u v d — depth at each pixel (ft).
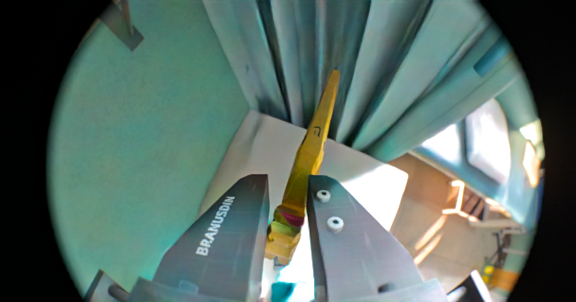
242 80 1.214
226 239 0.191
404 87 0.675
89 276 0.371
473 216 2.909
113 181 0.539
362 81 0.793
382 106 0.853
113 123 0.461
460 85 0.455
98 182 0.453
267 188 0.316
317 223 0.221
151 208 0.843
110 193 0.531
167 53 0.560
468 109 0.469
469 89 0.418
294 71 1.006
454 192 3.734
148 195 0.797
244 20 0.748
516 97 1.326
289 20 0.649
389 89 0.712
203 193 1.381
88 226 0.407
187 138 0.972
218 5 0.621
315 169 0.350
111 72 0.354
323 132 0.375
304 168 0.352
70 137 0.273
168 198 0.978
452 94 0.516
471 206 2.972
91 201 0.423
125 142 0.556
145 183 0.753
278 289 1.129
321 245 0.190
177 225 1.151
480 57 0.302
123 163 0.577
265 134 1.467
